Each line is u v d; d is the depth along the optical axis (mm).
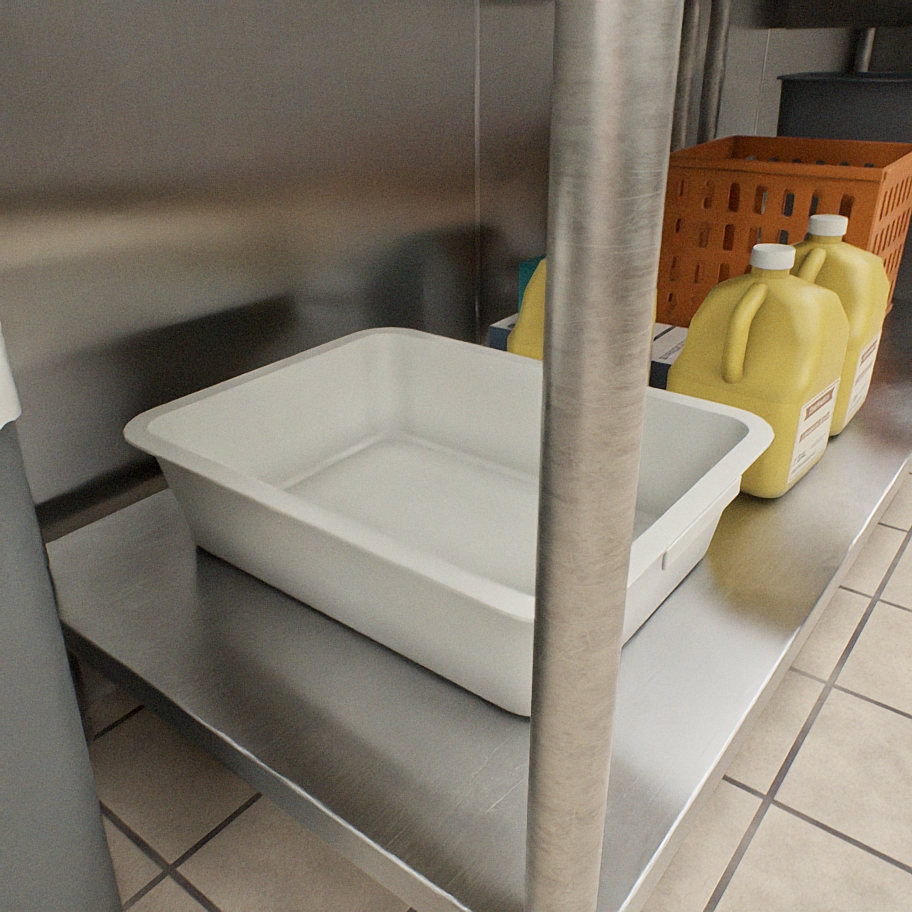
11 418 446
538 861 424
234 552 773
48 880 563
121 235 859
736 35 1920
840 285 982
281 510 634
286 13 944
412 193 1192
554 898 429
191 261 933
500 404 935
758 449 711
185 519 808
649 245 280
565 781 389
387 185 1148
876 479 928
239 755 594
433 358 980
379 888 748
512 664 577
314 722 612
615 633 356
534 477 928
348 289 1142
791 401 834
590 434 307
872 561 1194
